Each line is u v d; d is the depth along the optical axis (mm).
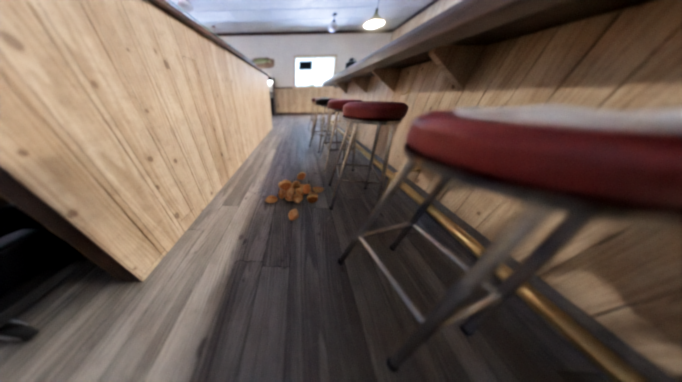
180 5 3105
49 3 417
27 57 384
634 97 406
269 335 524
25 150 383
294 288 651
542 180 181
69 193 457
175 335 525
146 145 687
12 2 363
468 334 514
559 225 298
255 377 446
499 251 242
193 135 994
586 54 476
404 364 465
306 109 6468
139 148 657
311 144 2579
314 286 657
